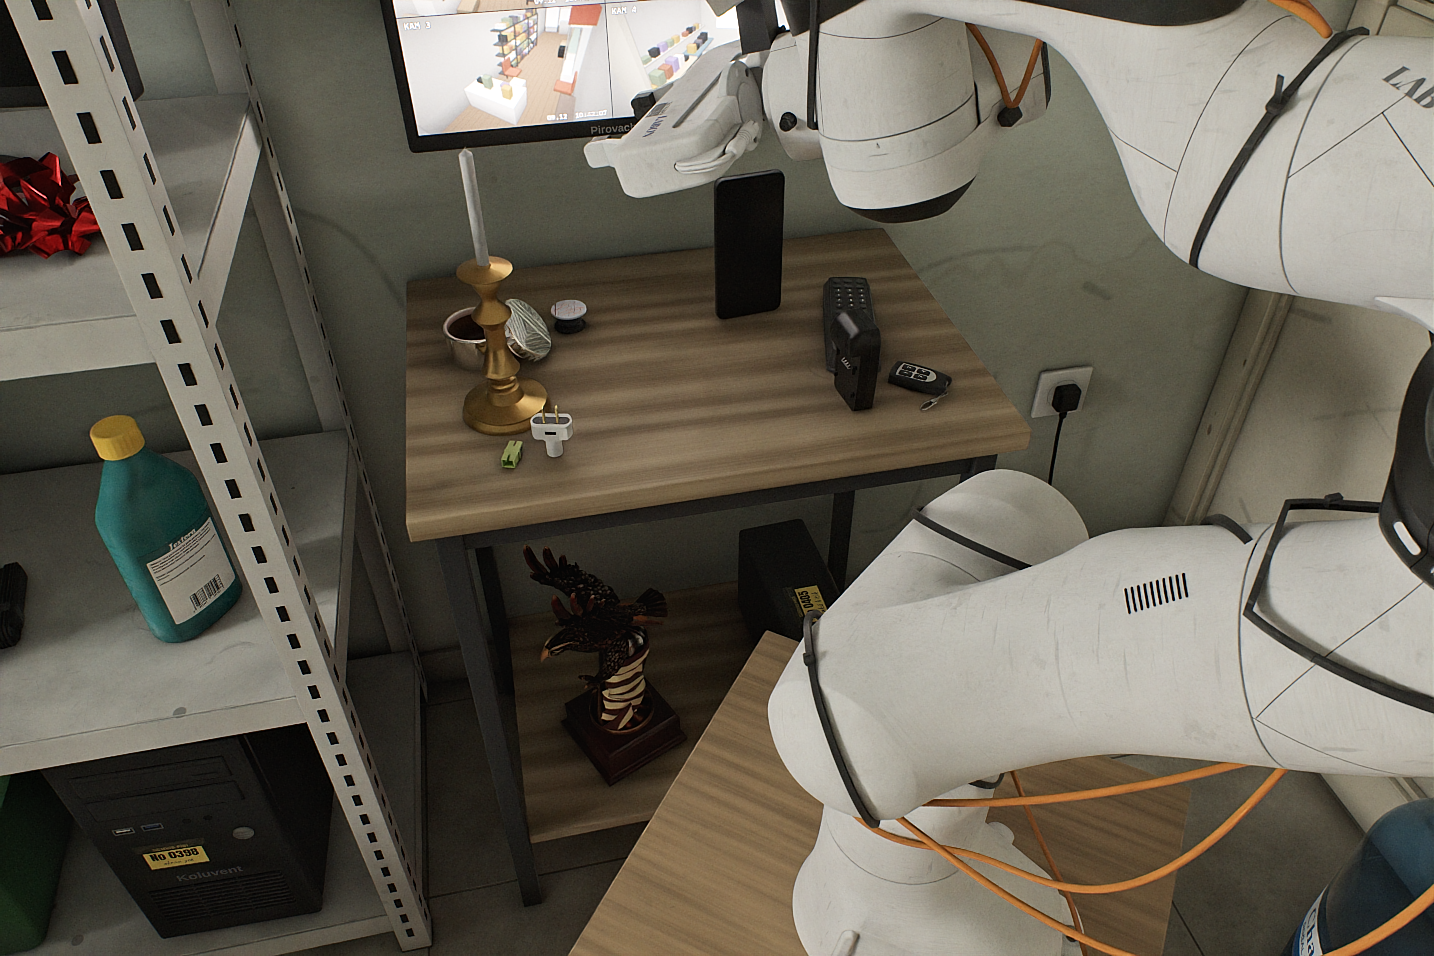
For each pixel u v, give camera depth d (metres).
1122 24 0.463
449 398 1.075
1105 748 0.510
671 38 1.055
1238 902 1.431
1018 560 0.581
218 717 1.032
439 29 1.003
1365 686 0.401
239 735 1.092
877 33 0.565
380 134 1.158
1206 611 0.452
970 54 0.651
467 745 1.631
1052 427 1.674
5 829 1.233
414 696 1.582
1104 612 0.485
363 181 1.186
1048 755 0.526
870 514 1.710
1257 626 0.427
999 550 0.595
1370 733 0.411
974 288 1.466
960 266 1.438
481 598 1.640
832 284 1.197
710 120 0.706
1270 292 1.532
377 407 1.379
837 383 1.076
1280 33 0.445
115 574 1.167
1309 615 0.422
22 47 0.821
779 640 1.047
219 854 1.199
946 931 0.723
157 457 0.998
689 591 1.661
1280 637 0.419
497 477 0.980
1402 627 0.399
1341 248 0.423
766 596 1.435
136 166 0.688
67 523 1.231
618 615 1.254
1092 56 0.477
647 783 1.397
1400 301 0.427
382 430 1.403
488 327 0.980
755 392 1.080
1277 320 1.546
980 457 1.070
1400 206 0.400
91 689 1.046
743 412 1.054
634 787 1.392
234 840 1.188
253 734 1.139
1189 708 0.459
